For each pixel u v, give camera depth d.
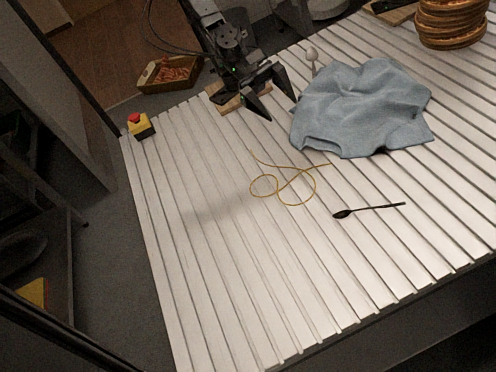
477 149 0.928
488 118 0.983
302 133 1.128
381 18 1.389
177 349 0.851
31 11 4.569
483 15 1.157
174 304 0.927
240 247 0.969
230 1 2.924
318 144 1.100
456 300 1.195
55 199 2.140
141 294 1.887
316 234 0.922
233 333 0.833
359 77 1.193
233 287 0.903
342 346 1.217
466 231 0.810
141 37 3.877
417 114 1.041
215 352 0.819
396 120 1.051
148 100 3.045
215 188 1.129
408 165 0.962
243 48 0.966
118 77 3.473
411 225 0.867
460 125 0.988
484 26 1.143
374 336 1.206
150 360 1.654
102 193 2.487
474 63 1.116
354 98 1.135
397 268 0.820
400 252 0.827
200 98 1.461
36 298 1.761
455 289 1.216
